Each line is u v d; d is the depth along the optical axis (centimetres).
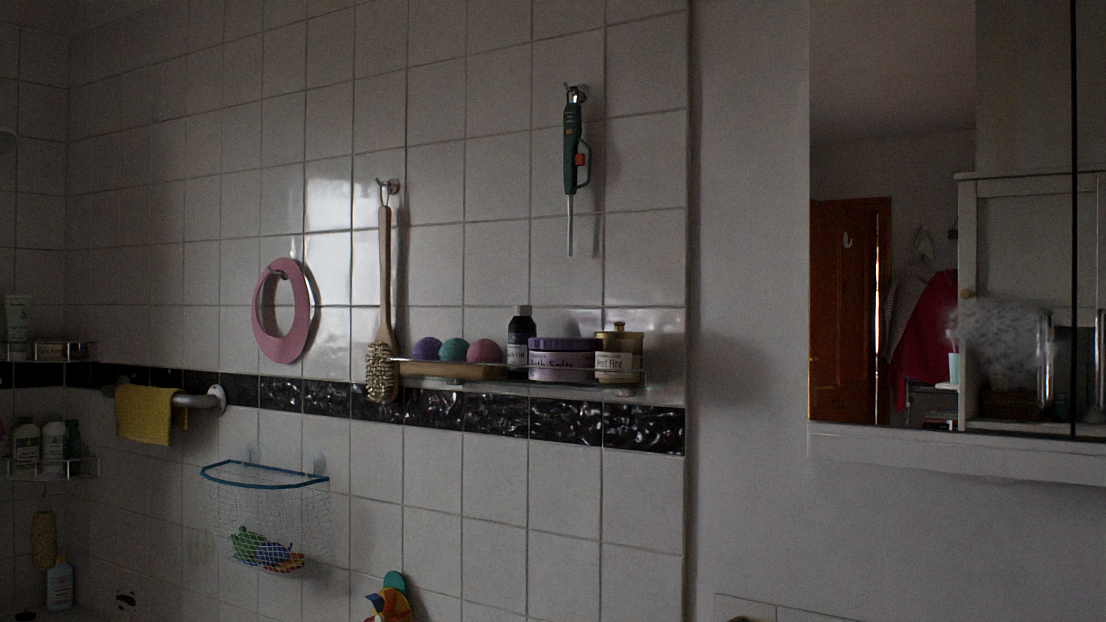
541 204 161.0
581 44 156.2
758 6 138.4
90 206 254.4
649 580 147.6
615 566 151.5
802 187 134.3
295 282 196.7
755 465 138.3
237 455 212.8
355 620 188.7
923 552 123.7
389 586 180.4
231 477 211.1
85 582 255.4
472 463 170.0
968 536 120.3
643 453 148.7
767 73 137.5
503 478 165.6
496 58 167.3
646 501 148.1
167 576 230.3
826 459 116.1
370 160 186.8
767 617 135.9
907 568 124.9
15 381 251.9
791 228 135.2
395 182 181.8
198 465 222.5
